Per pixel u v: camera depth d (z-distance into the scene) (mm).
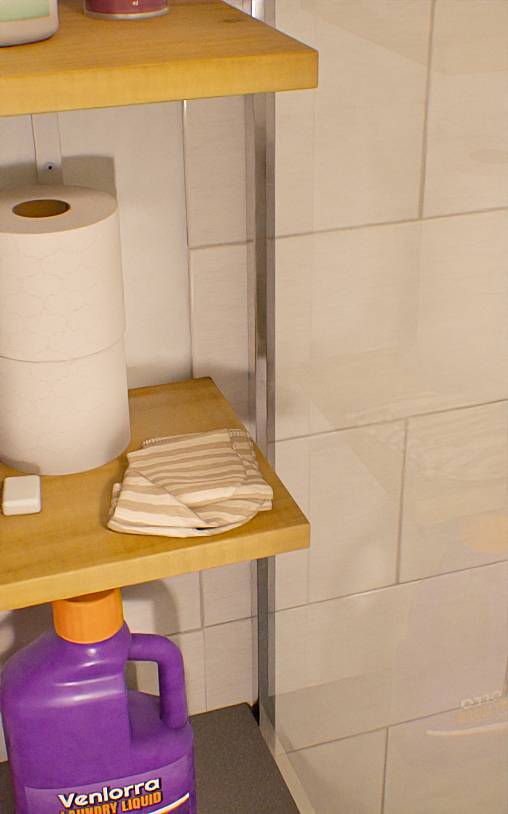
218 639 1188
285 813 1105
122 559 797
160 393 1010
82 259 818
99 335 853
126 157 935
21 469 897
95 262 826
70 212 835
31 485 856
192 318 1008
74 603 930
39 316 826
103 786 1002
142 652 988
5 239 801
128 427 931
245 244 992
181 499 814
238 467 868
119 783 1005
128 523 804
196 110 923
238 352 1038
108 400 887
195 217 965
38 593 784
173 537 819
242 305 1018
